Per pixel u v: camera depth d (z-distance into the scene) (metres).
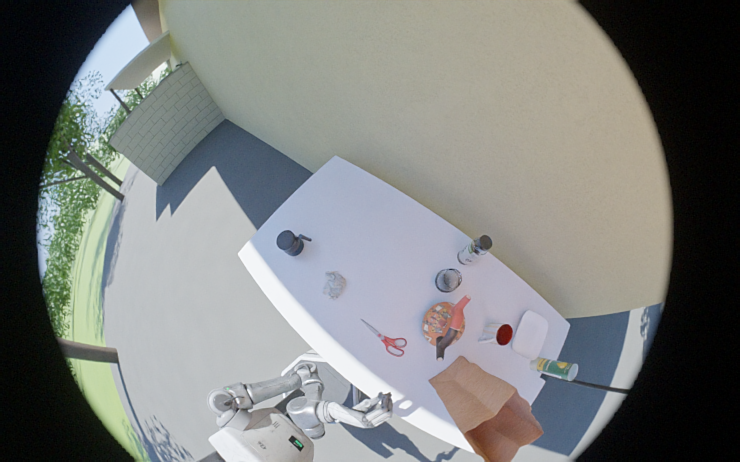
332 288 0.678
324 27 0.400
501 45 0.180
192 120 2.638
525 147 0.331
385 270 0.693
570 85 0.119
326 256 0.749
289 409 0.297
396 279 0.673
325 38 0.448
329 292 0.683
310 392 0.458
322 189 0.894
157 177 2.588
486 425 0.256
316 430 0.281
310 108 0.940
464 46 0.244
